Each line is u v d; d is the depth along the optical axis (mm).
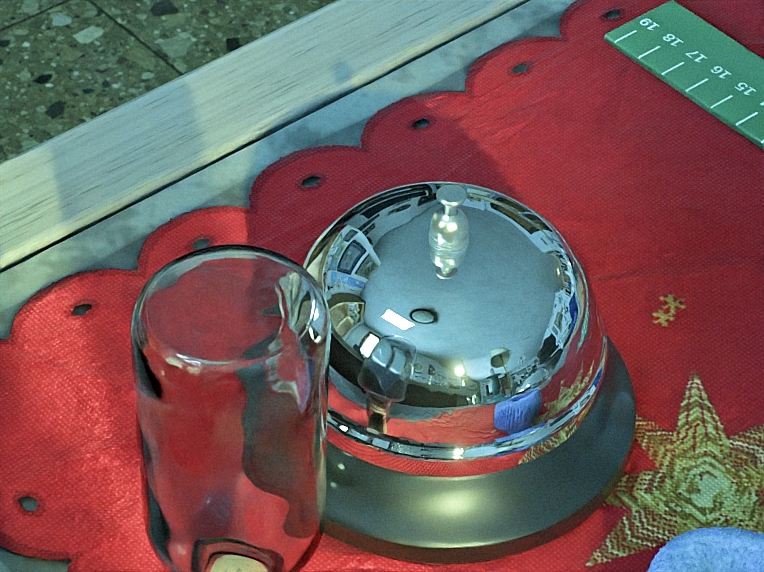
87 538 514
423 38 664
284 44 660
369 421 501
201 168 622
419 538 508
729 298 582
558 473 516
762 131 630
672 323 575
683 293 583
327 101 644
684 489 532
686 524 524
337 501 513
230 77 647
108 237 594
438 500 508
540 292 501
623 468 530
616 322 574
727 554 491
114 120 631
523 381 496
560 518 514
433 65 654
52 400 547
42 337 563
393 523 509
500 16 674
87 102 1595
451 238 501
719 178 618
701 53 656
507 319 495
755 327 575
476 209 516
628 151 626
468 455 500
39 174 613
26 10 1674
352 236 512
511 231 511
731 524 525
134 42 1649
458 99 640
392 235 509
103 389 550
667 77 647
